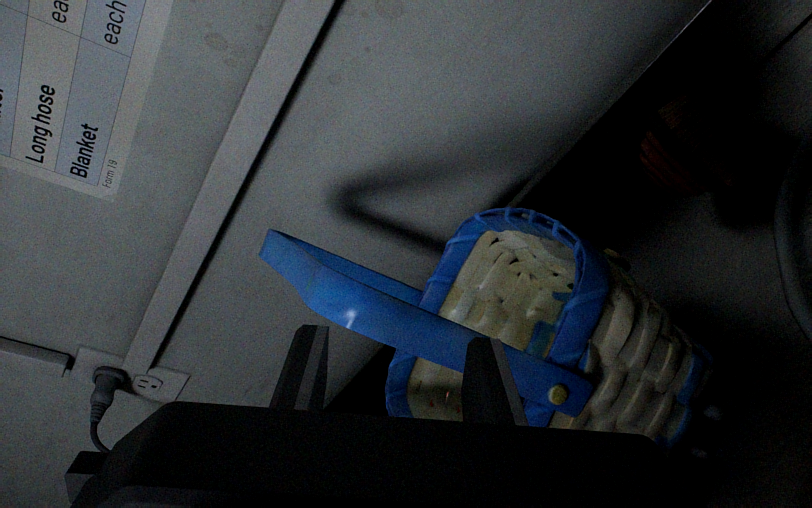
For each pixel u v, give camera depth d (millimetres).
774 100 401
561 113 472
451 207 540
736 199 403
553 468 117
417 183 521
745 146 372
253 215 547
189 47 434
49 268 597
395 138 489
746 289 376
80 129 481
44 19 418
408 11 415
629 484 115
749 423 348
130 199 531
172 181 520
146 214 547
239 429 120
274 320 655
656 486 115
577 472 117
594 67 444
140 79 450
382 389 713
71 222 554
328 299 275
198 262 565
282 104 448
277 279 608
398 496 108
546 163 492
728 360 372
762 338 357
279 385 157
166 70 446
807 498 310
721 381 371
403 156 501
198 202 513
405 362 483
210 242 547
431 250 579
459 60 441
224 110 470
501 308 490
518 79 451
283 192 528
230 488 107
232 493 107
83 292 622
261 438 118
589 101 464
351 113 472
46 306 638
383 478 112
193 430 119
